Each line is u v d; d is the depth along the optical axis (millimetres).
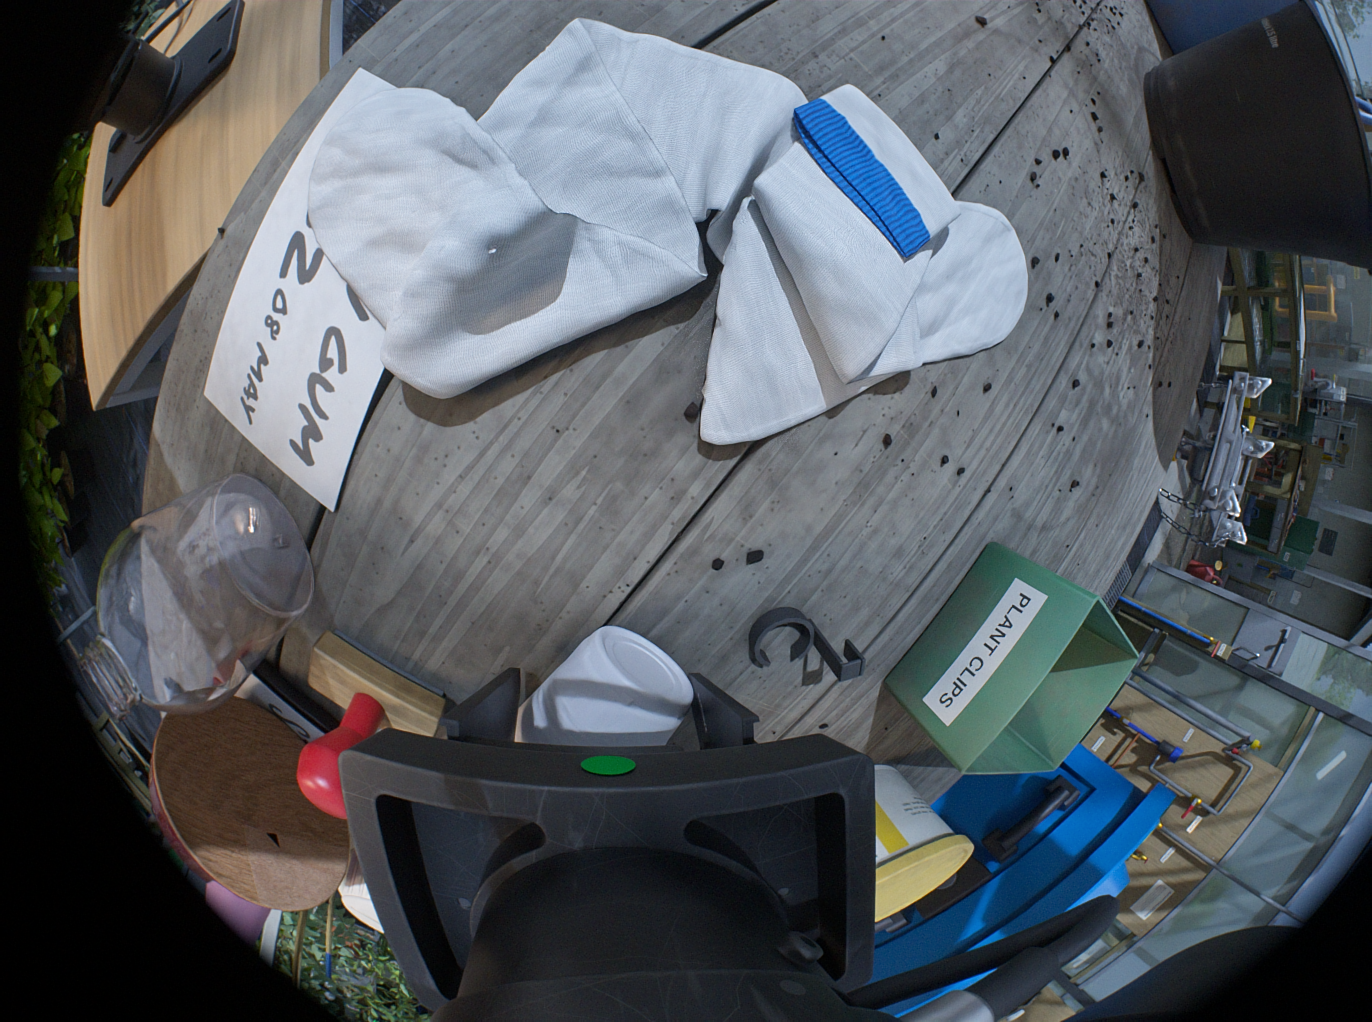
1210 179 212
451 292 101
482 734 75
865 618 196
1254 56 115
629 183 129
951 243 176
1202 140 199
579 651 128
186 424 75
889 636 204
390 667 120
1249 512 2690
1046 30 191
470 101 109
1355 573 2245
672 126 131
